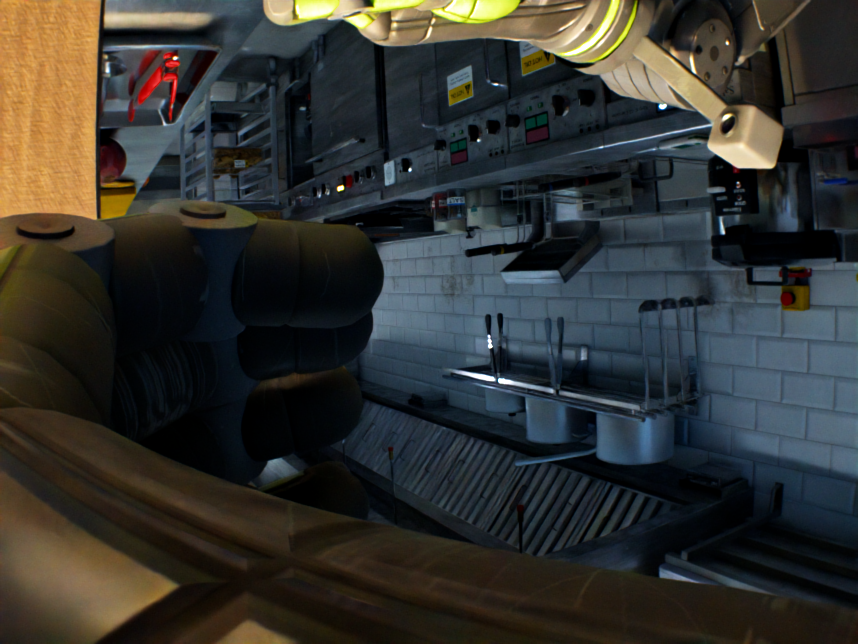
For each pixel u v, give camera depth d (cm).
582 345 282.8
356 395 11.3
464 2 25.4
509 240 323.6
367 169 273.1
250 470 10.9
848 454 177.1
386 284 444.4
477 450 328.8
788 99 127.1
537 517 270.2
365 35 26.9
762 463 207.1
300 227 7.9
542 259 274.9
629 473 239.7
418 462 359.9
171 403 8.5
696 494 210.1
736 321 213.7
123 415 7.8
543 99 178.6
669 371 242.2
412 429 384.0
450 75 221.0
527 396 269.3
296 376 11.0
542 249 292.2
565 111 170.2
